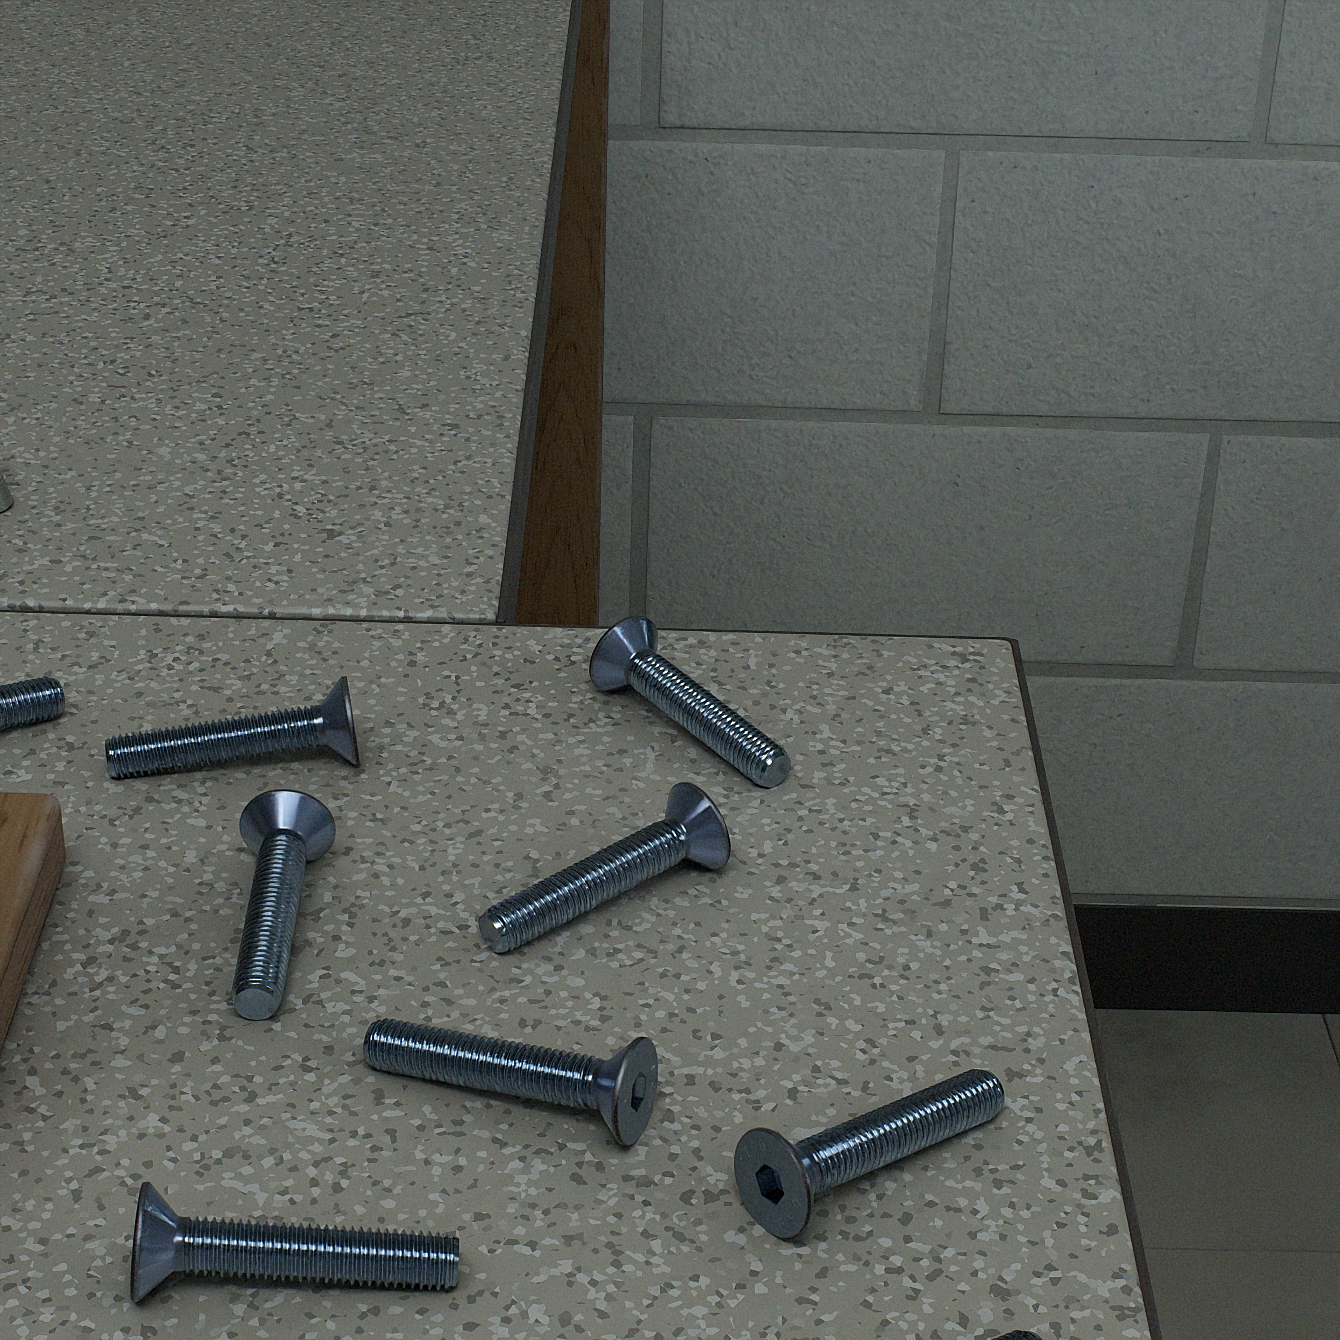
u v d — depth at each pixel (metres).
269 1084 0.618
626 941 0.669
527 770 0.733
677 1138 0.606
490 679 0.773
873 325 1.901
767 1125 0.611
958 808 0.724
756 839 0.708
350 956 0.660
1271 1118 2.083
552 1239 0.577
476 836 0.706
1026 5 1.785
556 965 0.659
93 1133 0.601
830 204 1.856
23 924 0.639
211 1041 0.630
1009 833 0.714
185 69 1.221
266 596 0.811
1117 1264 0.575
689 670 0.781
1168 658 2.035
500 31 1.281
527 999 0.648
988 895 0.690
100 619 0.796
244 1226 0.557
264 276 1.019
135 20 1.280
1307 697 2.052
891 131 1.830
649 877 0.682
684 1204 0.587
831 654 0.791
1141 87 1.813
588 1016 0.643
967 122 1.825
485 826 0.710
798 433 1.942
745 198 1.854
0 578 0.815
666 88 1.814
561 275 1.815
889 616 2.017
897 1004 0.650
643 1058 0.602
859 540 1.985
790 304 1.893
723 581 2.003
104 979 0.649
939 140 1.836
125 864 0.690
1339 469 1.956
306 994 0.647
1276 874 2.133
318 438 0.903
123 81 1.205
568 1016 0.642
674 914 0.679
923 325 1.901
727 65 1.806
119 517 0.851
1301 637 2.026
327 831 0.684
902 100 1.818
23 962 0.640
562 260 1.809
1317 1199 2.005
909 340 1.907
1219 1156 2.044
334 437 0.904
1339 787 2.093
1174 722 2.063
